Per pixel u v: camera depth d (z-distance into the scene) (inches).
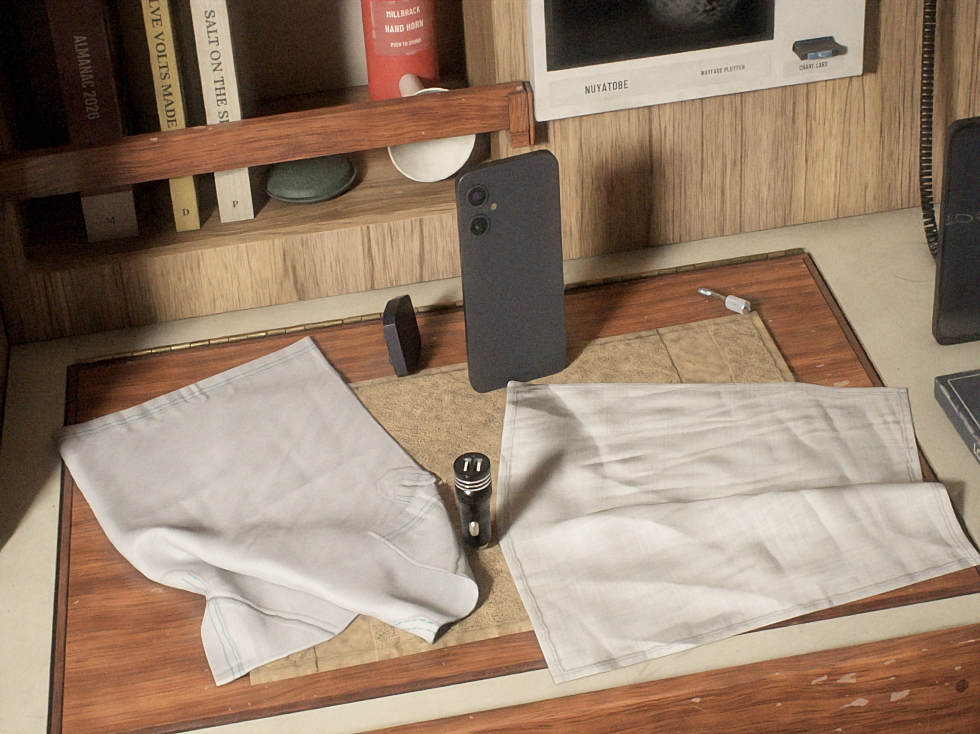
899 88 60.33
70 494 53.10
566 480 51.70
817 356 56.00
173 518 51.63
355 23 66.63
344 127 57.23
